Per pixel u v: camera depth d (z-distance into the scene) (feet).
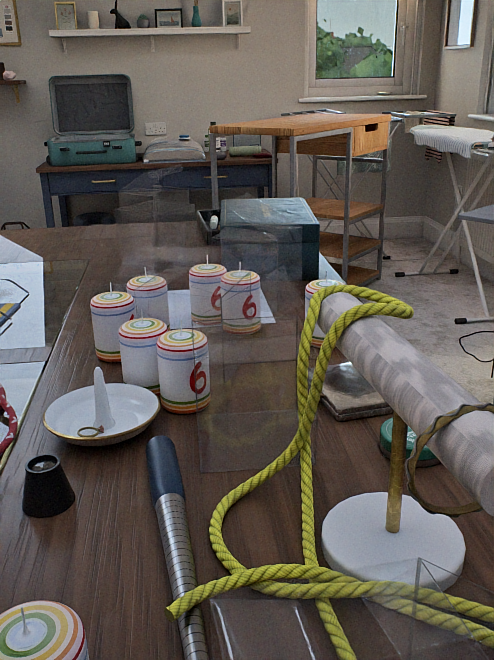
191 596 1.274
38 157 14.739
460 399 1.118
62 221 15.080
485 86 13.021
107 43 14.033
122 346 2.180
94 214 14.486
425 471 1.787
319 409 2.131
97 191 13.215
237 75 14.567
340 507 1.583
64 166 12.941
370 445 1.919
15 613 1.023
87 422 2.056
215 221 4.604
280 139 11.928
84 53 14.055
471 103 13.402
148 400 2.106
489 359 9.468
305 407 1.676
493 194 12.100
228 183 13.449
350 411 2.041
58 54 14.005
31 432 2.038
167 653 1.244
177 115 14.739
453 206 14.587
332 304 1.629
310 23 14.923
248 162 13.246
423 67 14.953
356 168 14.059
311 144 11.575
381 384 1.308
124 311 2.456
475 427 1.039
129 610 1.347
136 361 2.169
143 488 1.746
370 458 1.854
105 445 1.902
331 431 1.999
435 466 1.809
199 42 14.229
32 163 14.773
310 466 1.663
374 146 11.771
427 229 16.032
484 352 9.706
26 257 4.058
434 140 11.112
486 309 10.884
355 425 2.029
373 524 1.505
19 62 13.978
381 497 1.614
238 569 1.412
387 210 16.120
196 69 14.426
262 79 14.658
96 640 1.277
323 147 11.451
